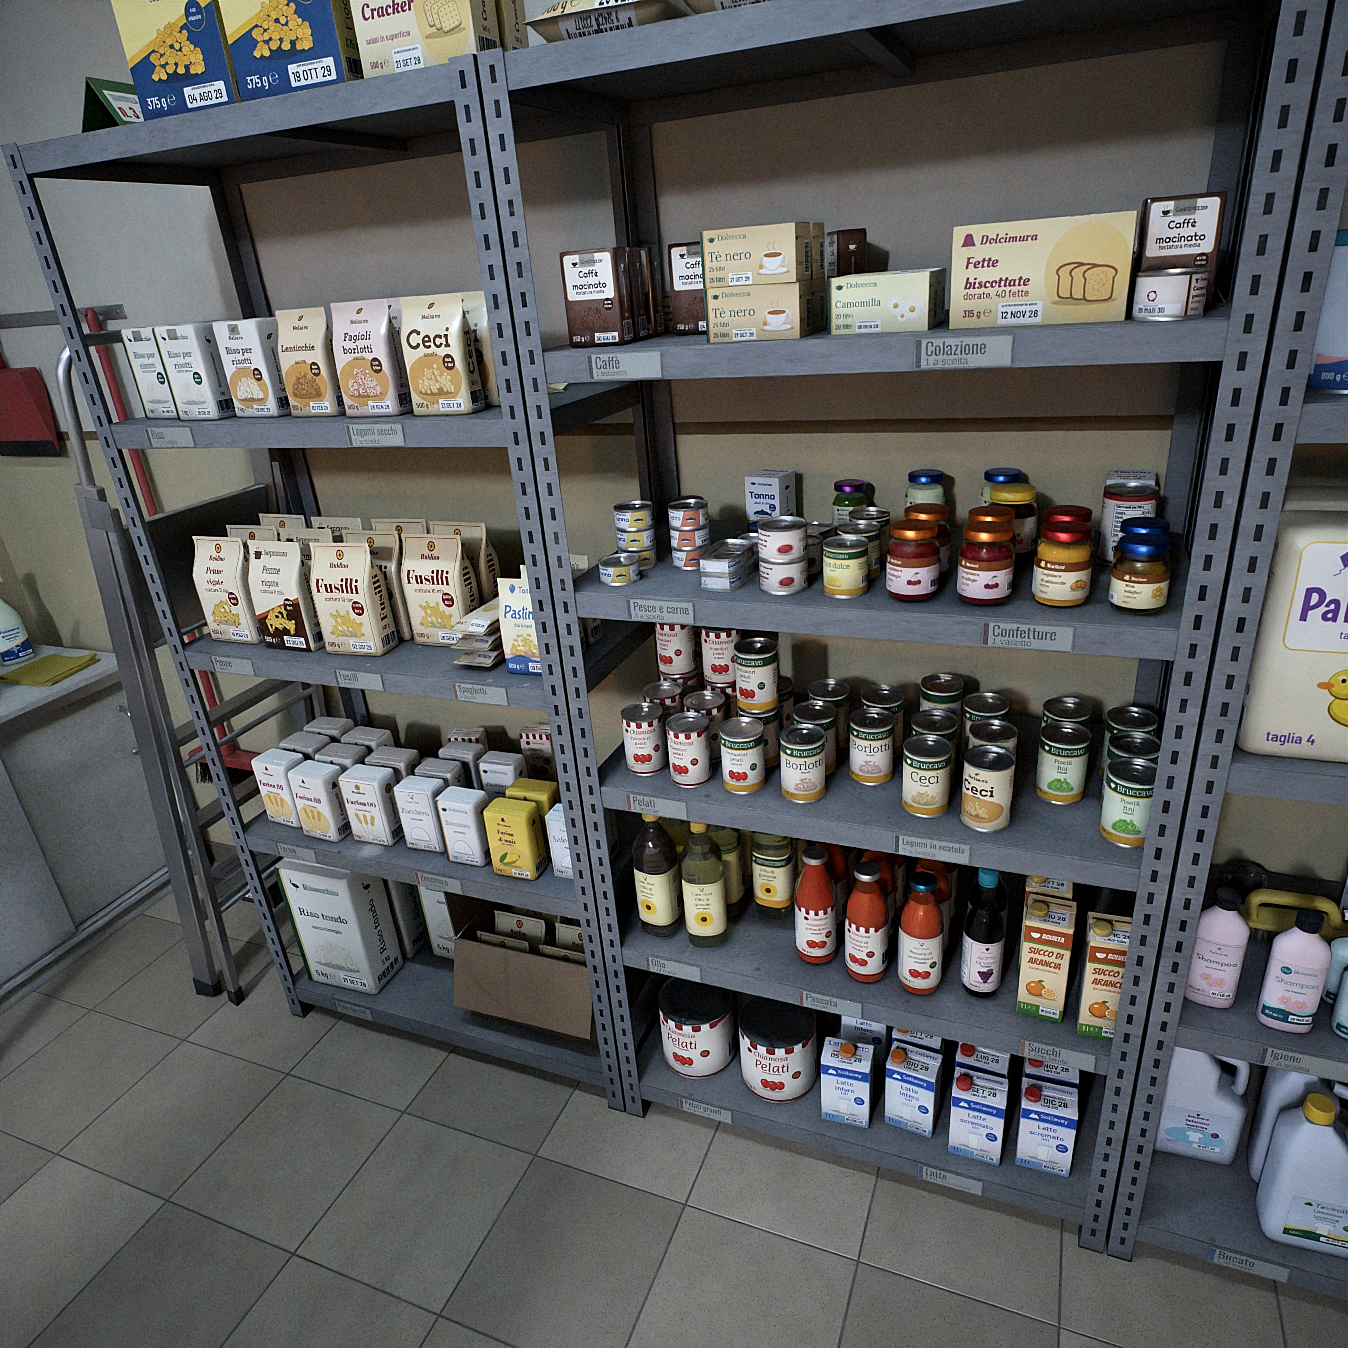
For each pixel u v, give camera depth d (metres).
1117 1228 1.567
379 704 2.379
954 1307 1.545
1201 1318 1.500
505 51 1.261
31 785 2.410
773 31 1.030
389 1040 2.191
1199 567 1.092
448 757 2.016
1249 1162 1.610
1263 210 0.932
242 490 2.093
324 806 1.952
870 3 0.985
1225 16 1.211
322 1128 1.975
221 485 2.267
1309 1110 1.411
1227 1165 1.632
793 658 1.869
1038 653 1.675
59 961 2.506
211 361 1.599
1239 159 1.268
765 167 1.511
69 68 1.934
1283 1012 1.322
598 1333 1.550
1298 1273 1.467
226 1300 1.650
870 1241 1.659
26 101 2.010
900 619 1.262
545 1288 1.626
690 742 1.532
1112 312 1.065
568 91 1.358
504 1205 1.780
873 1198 1.735
